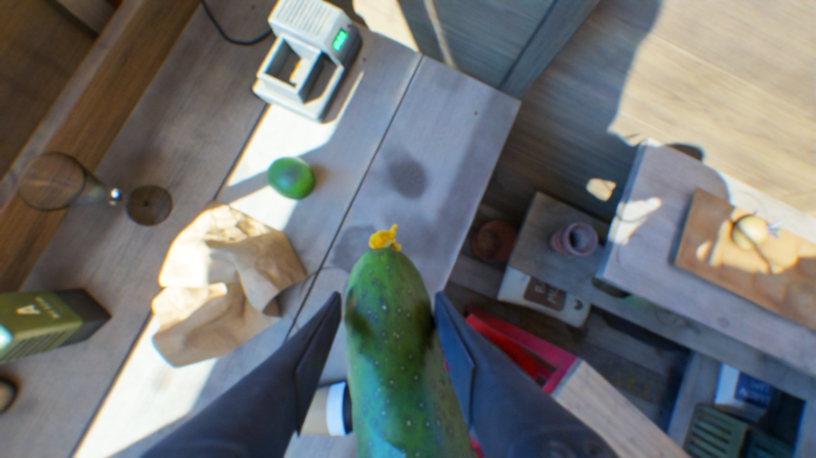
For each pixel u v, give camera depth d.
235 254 0.362
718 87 0.420
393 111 0.493
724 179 0.506
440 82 0.508
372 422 0.110
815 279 0.485
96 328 0.406
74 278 0.420
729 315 0.479
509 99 0.517
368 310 0.133
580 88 0.520
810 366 0.483
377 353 0.122
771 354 0.479
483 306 1.327
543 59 0.445
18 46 0.371
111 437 0.403
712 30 0.360
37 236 0.404
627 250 0.474
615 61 0.447
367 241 0.466
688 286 0.477
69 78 0.431
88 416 0.403
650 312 0.870
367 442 0.109
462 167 0.495
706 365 1.251
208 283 0.382
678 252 0.460
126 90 0.431
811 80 0.365
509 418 0.063
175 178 0.448
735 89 0.413
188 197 0.447
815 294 0.479
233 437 0.055
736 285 0.469
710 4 0.337
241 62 0.477
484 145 0.503
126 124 0.449
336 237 0.463
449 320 0.114
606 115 0.553
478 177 0.495
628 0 0.367
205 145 0.457
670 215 0.488
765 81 0.388
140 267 0.429
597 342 1.360
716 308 0.478
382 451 0.104
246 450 0.054
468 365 0.085
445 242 0.478
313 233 0.459
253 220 0.449
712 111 0.458
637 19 0.382
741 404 1.184
